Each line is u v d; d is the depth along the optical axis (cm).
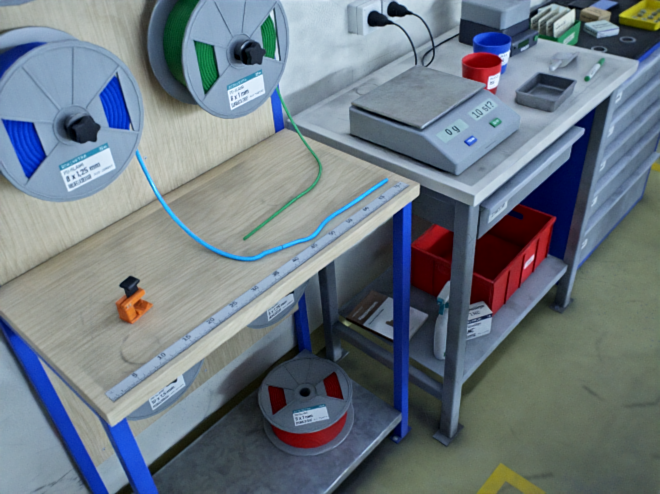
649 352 209.6
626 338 214.8
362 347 198.0
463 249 144.4
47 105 96.8
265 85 128.3
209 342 104.2
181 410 177.5
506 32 179.1
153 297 112.6
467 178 134.8
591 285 235.5
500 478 178.6
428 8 189.2
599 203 229.6
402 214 138.8
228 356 177.1
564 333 218.4
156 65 120.1
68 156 102.6
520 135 147.0
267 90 129.2
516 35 182.0
